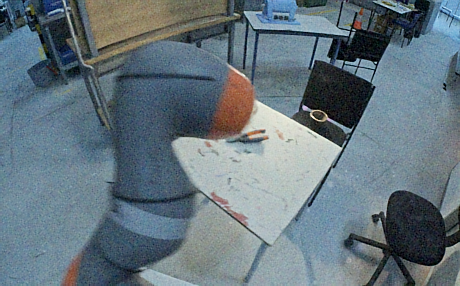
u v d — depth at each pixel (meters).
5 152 1.936
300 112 1.649
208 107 0.325
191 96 0.313
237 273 1.359
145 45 0.311
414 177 1.862
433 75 3.451
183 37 1.748
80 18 1.130
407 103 2.688
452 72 3.145
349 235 1.434
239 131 0.374
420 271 1.288
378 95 2.749
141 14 1.370
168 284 0.727
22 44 4.042
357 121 1.520
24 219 1.488
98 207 1.620
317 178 0.962
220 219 1.606
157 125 0.311
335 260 1.402
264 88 2.675
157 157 0.313
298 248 1.467
